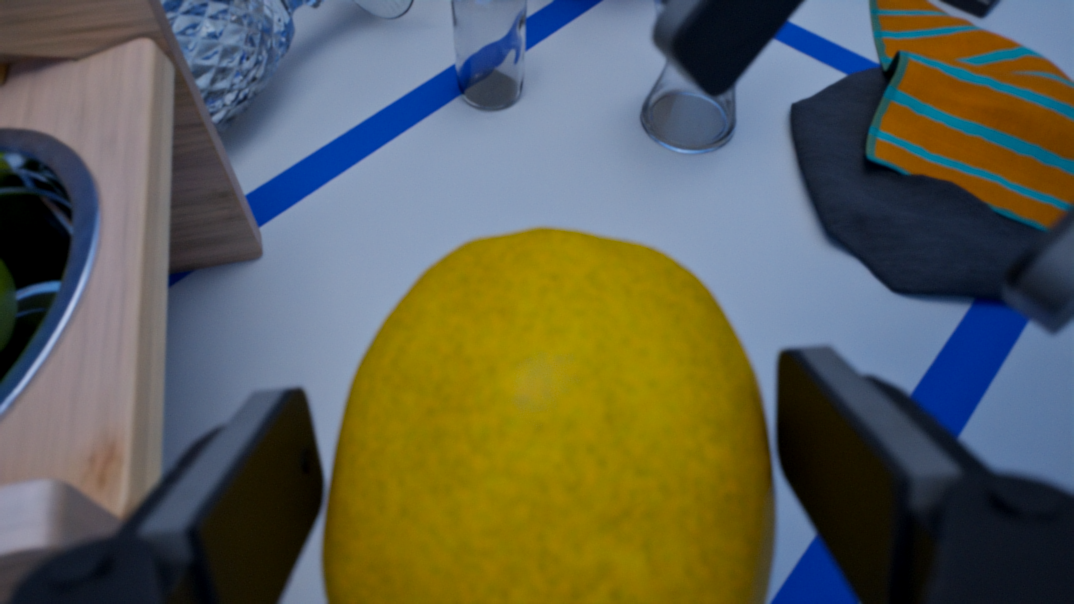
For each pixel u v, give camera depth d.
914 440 0.079
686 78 0.128
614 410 0.092
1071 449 0.298
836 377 0.095
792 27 0.466
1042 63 0.413
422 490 0.094
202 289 0.336
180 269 0.339
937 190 0.372
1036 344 0.328
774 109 0.419
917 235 0.345
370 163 0.386
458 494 0.091
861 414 0.085
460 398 0.095
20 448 0.163
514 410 0.092
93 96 0.230
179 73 0.258
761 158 0.395
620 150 0.396
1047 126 0.386
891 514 0.075
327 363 0.314
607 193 0.377
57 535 0.117
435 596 0.090
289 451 0.103
